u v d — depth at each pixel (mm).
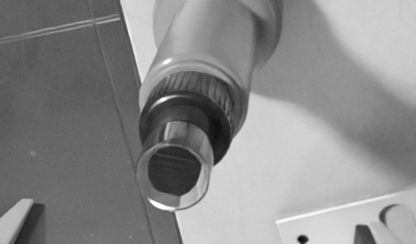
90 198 1407
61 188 1412
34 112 1362
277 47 304
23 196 1436
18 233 116
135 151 1350
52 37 1300
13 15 1299
